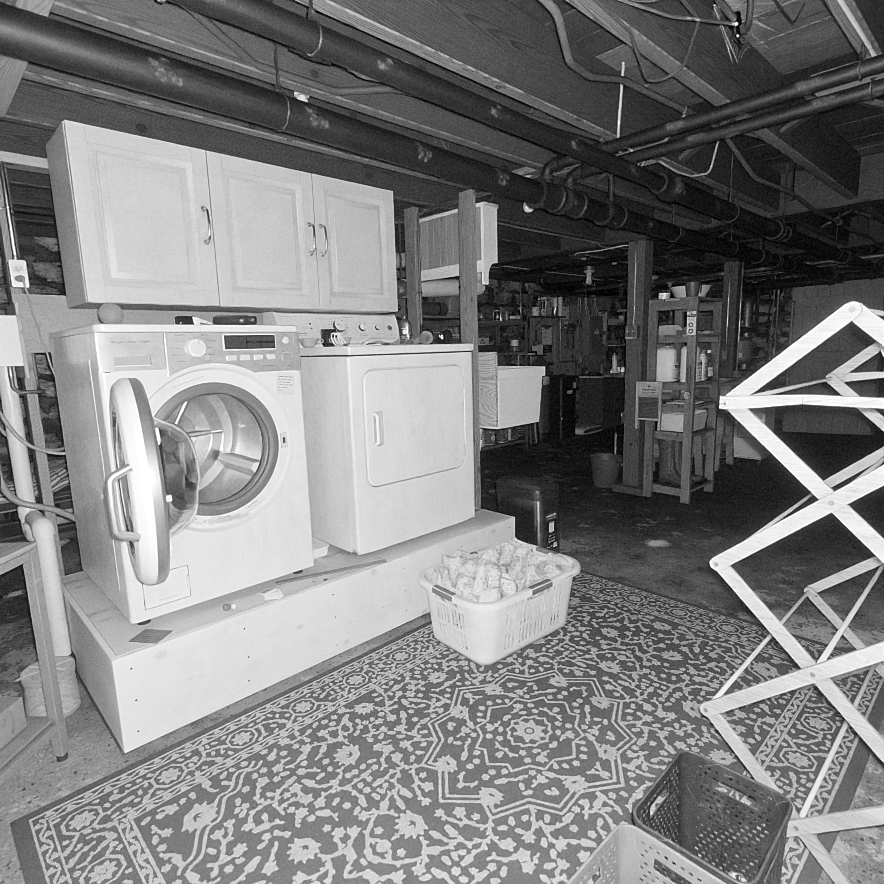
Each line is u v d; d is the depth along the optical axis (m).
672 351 4.318
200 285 2.276
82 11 1.335
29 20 1.117
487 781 1.612
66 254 2.134
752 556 3.239
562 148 1.847
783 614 2.549
